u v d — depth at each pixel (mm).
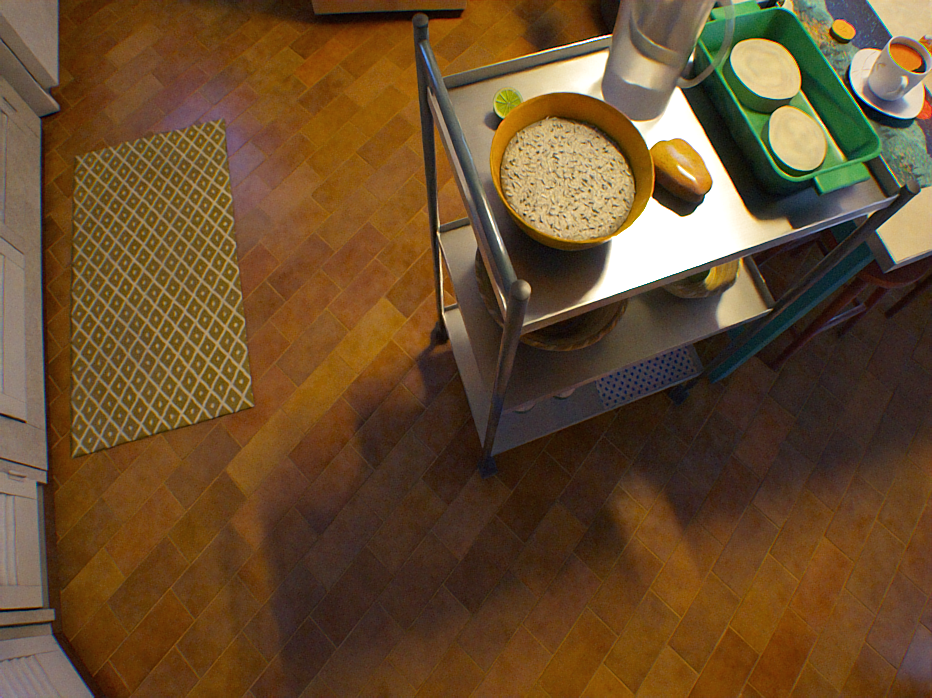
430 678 1322
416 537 1435
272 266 1693
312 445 1509
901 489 1502
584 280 703
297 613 1363
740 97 803
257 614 1359
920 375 1623
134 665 1308
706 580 1413
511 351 685
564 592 1397
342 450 1508
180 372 1565
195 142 1845
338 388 1566
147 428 1507
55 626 1304
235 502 1451
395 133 1877
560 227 663
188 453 1492
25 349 1450
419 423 1538
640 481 1497
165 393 1543
